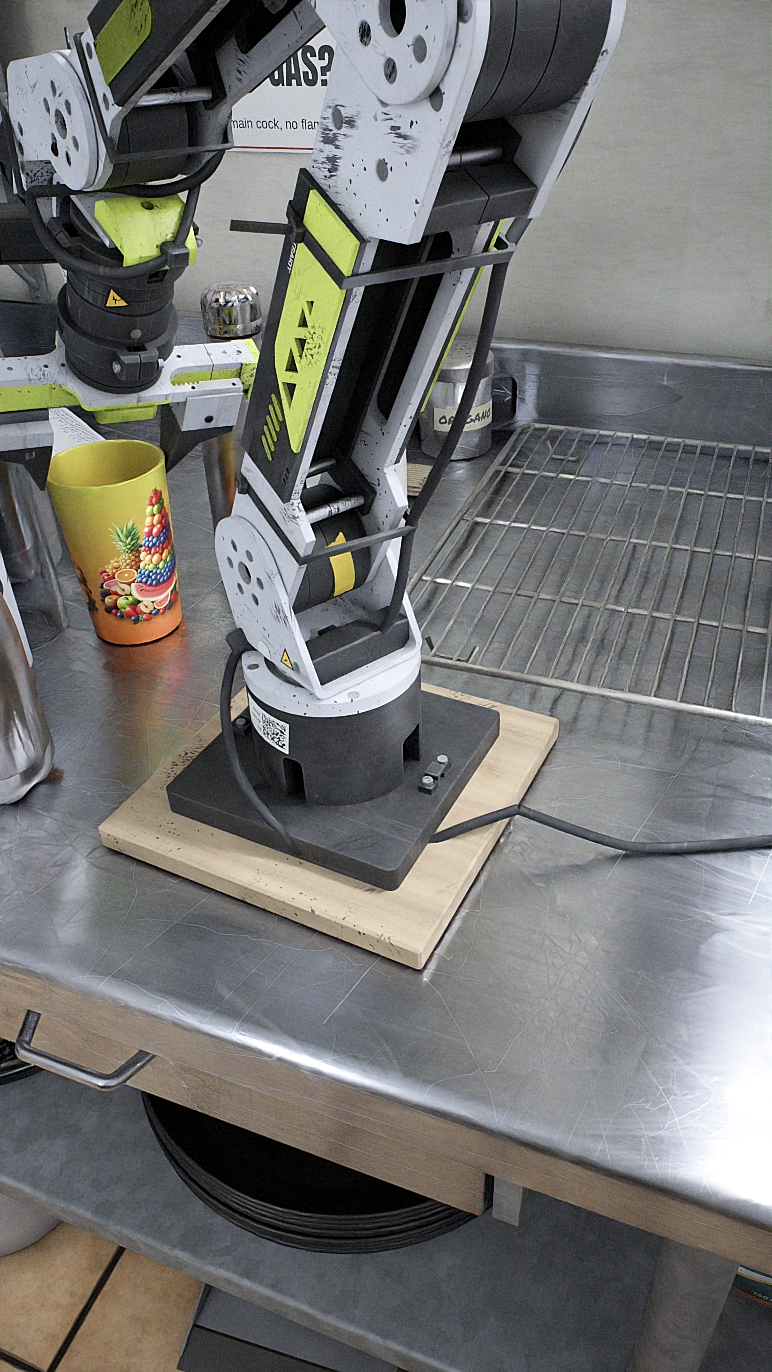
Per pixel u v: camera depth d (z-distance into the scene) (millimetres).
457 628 712
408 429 437
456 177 310
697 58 809
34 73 446
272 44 399
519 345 956
